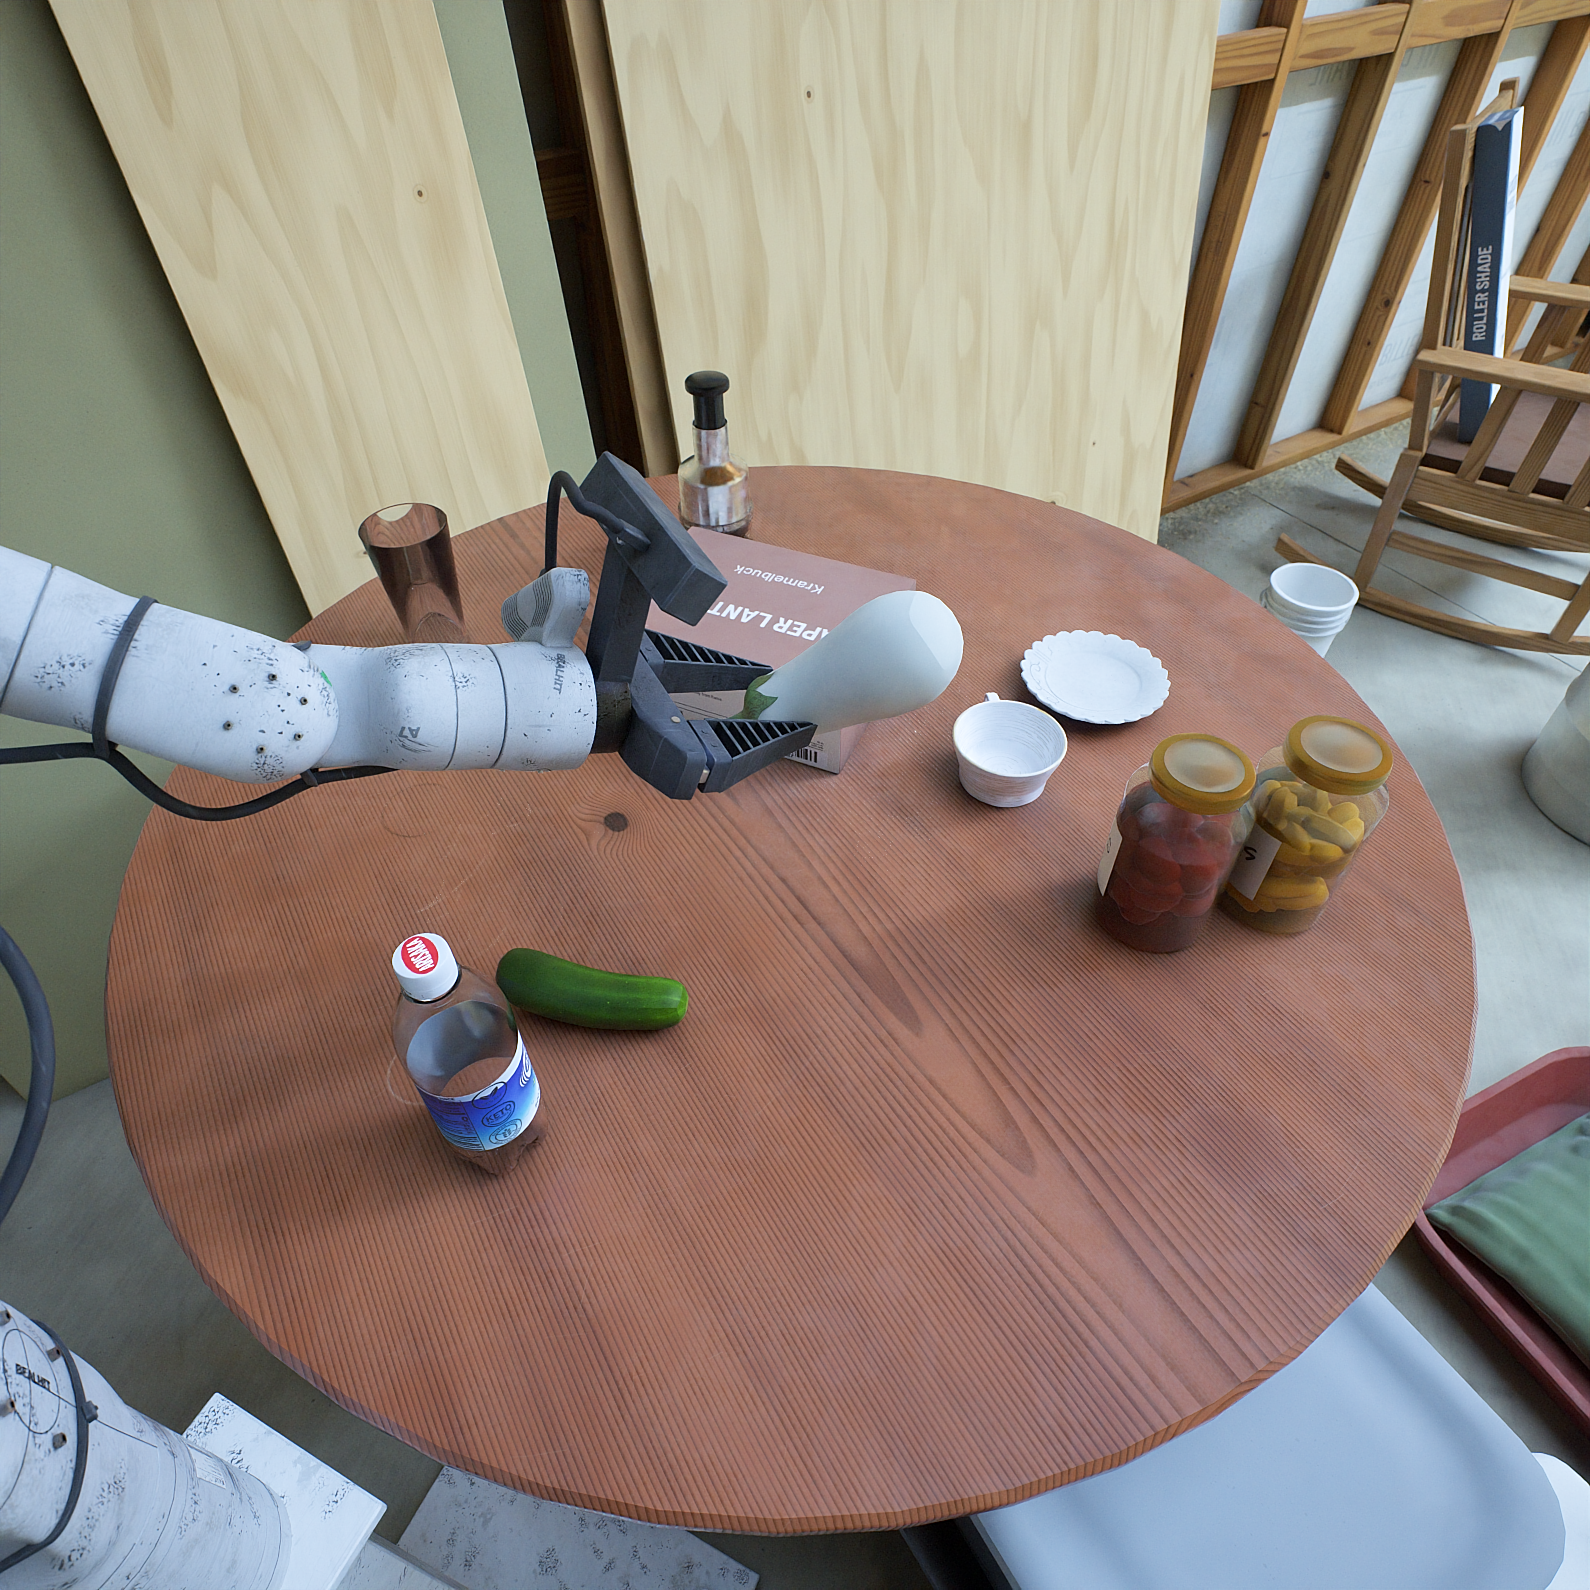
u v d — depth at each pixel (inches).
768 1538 51.90
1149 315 80.78
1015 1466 23.36
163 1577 19.04
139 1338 58.83
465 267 54.47
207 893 35.39
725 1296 26.00
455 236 53.54
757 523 51.61
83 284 48.26
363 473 56.79
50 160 45.51
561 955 33.38
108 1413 17.97
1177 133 73.88
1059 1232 27.00
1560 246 128.61
